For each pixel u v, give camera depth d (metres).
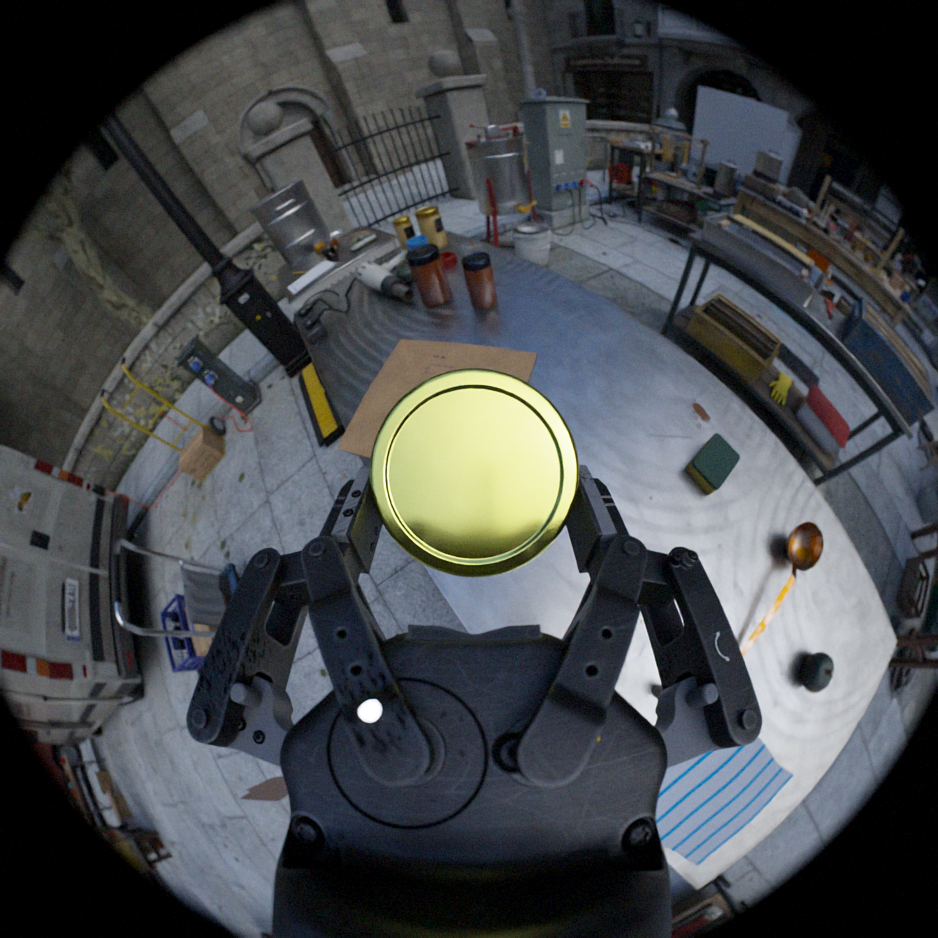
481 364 0.567
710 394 0.447
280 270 1.356
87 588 0.935
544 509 0.097
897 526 0.591
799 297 0.583
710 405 0.439
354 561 0.088
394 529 0.099
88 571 1.005
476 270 0.533
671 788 0.217
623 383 0.493
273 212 0.896
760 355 1.030
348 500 0.094
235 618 0.057
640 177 1.853
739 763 0.195
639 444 0.444
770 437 0.385
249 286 1.343
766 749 0.186
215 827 0.686
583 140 1.461
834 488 0.898
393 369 0.614
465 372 0.093
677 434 0.435
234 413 2.135
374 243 0.935
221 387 1.748
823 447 0.848
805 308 0.588
